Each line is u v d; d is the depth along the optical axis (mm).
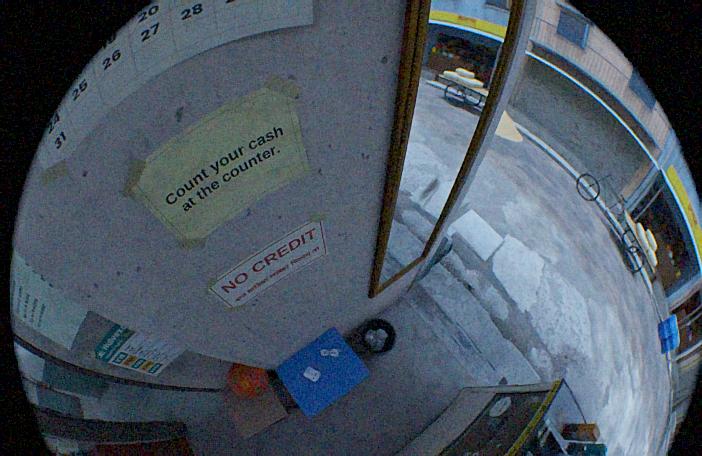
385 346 1490
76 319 151
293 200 306
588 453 332
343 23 112
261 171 229
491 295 1976
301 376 877
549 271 2132
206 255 263
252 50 100
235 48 88
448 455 764
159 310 251
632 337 1658
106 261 132
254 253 332
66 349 128
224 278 321
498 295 1978
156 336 275
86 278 111
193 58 70
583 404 1399
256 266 358
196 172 168
